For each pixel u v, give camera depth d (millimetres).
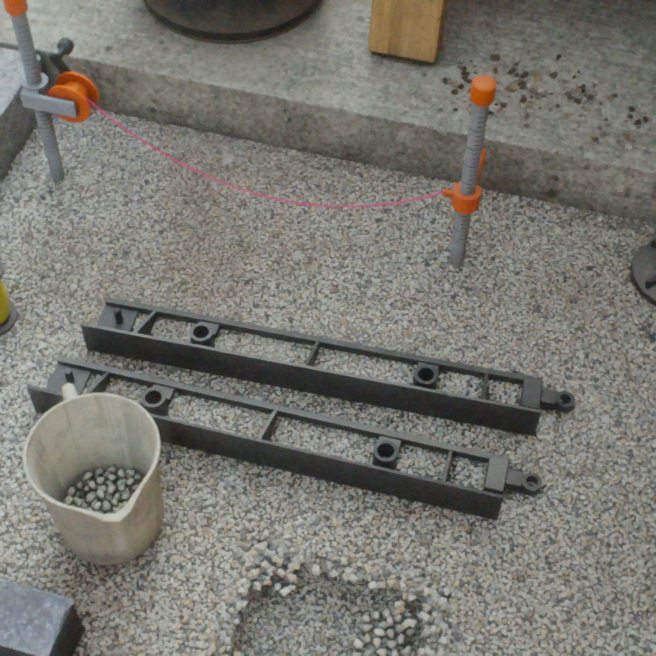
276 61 1425
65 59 1433
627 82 1409
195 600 1064
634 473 1155
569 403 1187
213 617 1052
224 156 1432
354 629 1080
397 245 1343
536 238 1353
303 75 1409
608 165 1324
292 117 1403
